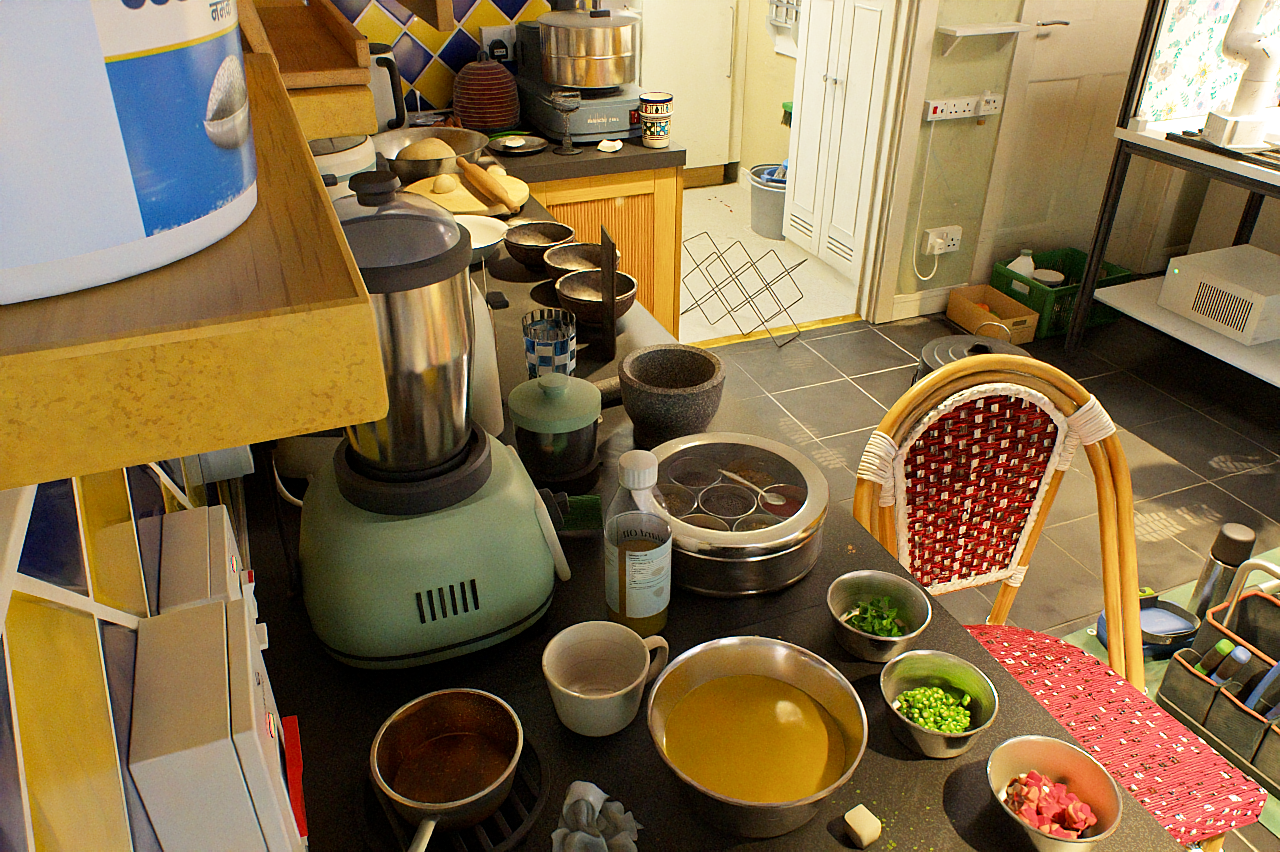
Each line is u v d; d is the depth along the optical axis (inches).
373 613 30.33
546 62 90.02
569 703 28.62
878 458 52.61
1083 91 140.33
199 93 5.97
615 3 104.51
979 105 127.40
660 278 96.53
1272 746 69.66
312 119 21.85
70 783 11.42
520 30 96.95
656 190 91.61
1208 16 114.58
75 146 5.37
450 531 30.36
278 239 6.65
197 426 5.72
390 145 85.90
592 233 91.45
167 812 14.81
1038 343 135.81
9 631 10.50
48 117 5.21
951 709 30.00
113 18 5.28
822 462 109.15
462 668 32.59
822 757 27.52
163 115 5.73
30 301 5.72
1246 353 112.90
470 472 30.78
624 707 28.93
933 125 127.69
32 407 5.31
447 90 102.61
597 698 28.18
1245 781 50.51
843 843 26.82
